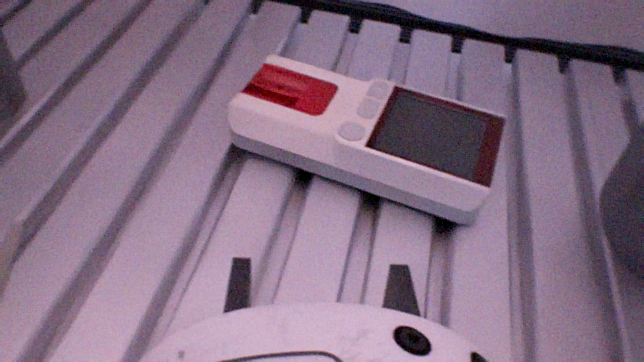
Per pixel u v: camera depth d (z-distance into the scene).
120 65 0.297
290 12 0.351
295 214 0.250
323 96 0.257
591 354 0.201
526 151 0.276
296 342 0.080
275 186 0.245
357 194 0.246
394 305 0.114
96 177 0.240
